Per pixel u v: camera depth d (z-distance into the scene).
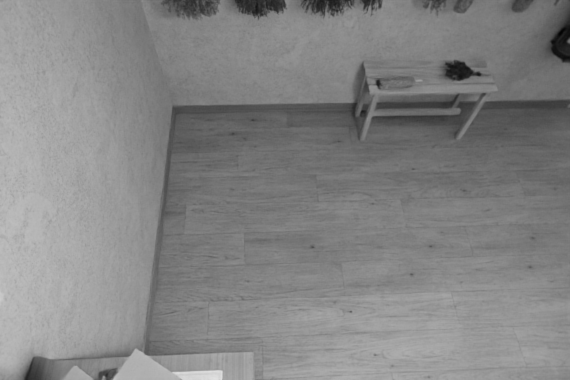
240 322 1.992
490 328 2.009
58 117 1.145
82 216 1.280
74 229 1.224
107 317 1.459
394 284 2.113
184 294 2.056
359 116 2.710
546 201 2.403
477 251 2.223
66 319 1.162
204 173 2.440
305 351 1.930
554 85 2.626
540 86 2.627
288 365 1.896
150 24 2.094
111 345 1.490
